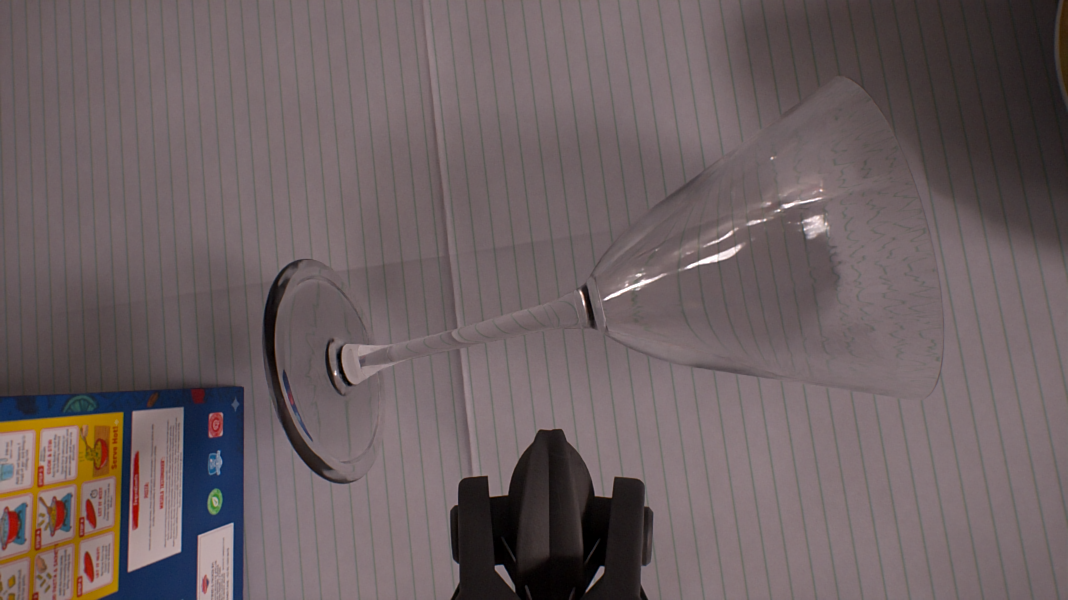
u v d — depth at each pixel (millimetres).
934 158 258
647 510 147
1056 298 247
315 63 303
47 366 310
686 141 274
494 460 274
